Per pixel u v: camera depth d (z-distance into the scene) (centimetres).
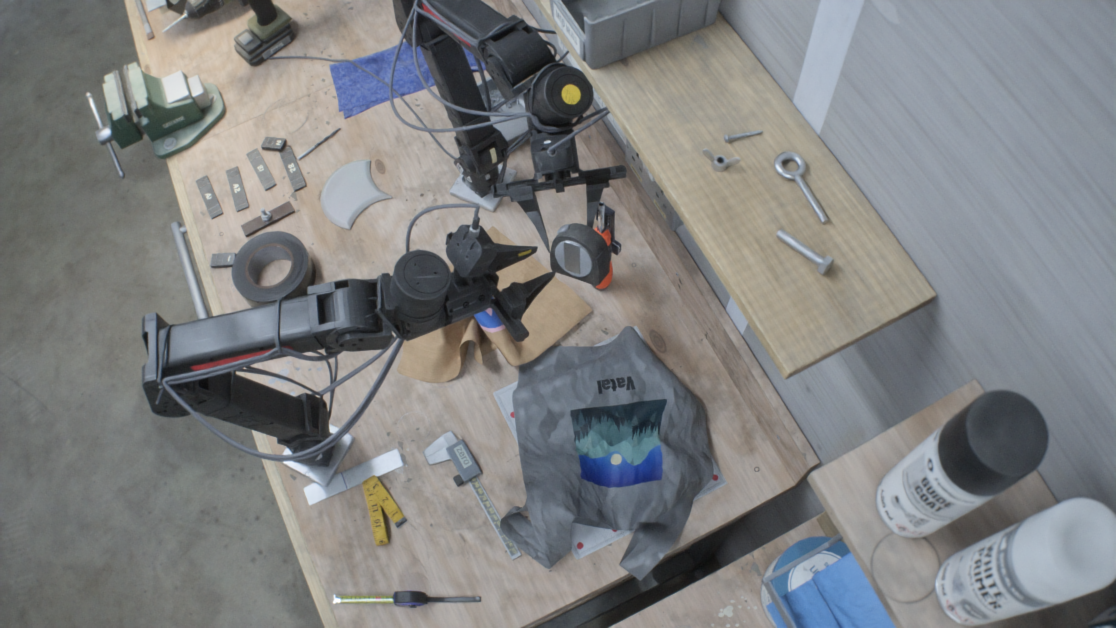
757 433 133.5
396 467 132.6
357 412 92.3
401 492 131.0
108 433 230.6
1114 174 51.1
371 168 157.2
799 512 139.3
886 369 92.3
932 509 62.2
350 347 95.4
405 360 140.0
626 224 150.4
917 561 69.3
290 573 213.3
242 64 169.9
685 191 82.1
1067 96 52.2
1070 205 56.3
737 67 88.7
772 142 84.4
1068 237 57.7
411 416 136.3
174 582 212.3
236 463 226.3
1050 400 67.0
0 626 206.5
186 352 93.0
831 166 83.0
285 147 160.1
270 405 113.1
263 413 111.2
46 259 256.5
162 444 229.0
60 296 250.4
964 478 55.7
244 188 156.3
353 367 140.2
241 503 221.5
